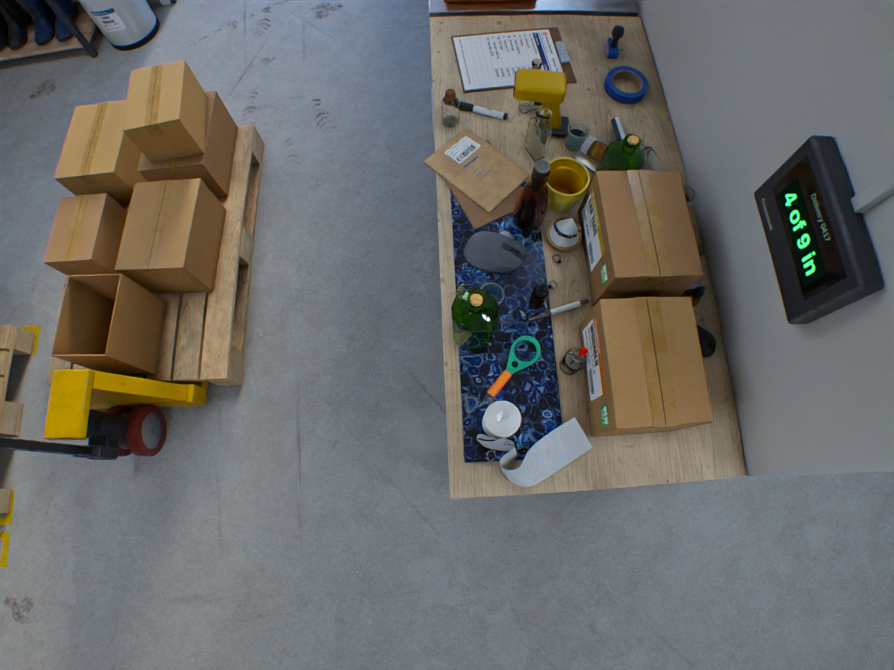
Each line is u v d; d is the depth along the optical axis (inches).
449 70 47.98
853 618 64.12
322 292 79.23
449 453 37.46
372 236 81.97
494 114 45.67
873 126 23.01
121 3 86.44
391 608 65.97
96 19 87.98
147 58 94.96
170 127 63.07
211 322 71.97
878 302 23.80
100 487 70.53
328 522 69.32
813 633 63.76
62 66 95.24
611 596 66.10
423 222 82.63
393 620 65.51
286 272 80.29
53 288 80.06
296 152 87.03
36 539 68.17
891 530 67.55
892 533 67.42
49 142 89.27
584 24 49.95
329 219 82.98
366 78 91.85
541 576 67.04
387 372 75.48
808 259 26.93
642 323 33.64
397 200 83.88
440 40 49.22
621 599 65.95
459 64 48.04
